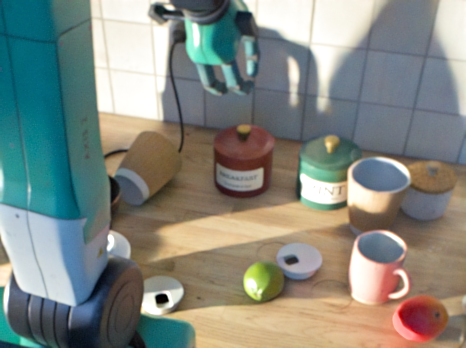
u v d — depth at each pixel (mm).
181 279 1175
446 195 1214
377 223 1190
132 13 1330
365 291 1098
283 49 1293
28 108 557
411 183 1213
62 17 519
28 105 555
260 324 1103
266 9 1248
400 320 1038
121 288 715
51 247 634
